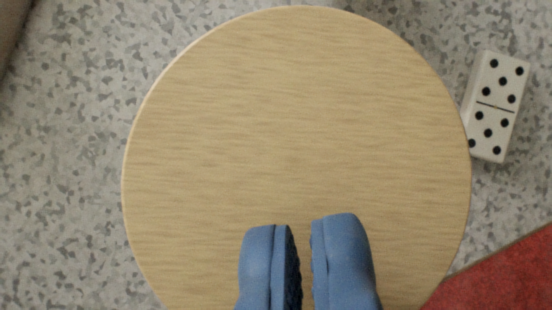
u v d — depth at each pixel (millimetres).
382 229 151
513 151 224
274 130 145
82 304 206
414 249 153
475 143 211
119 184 204
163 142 141
